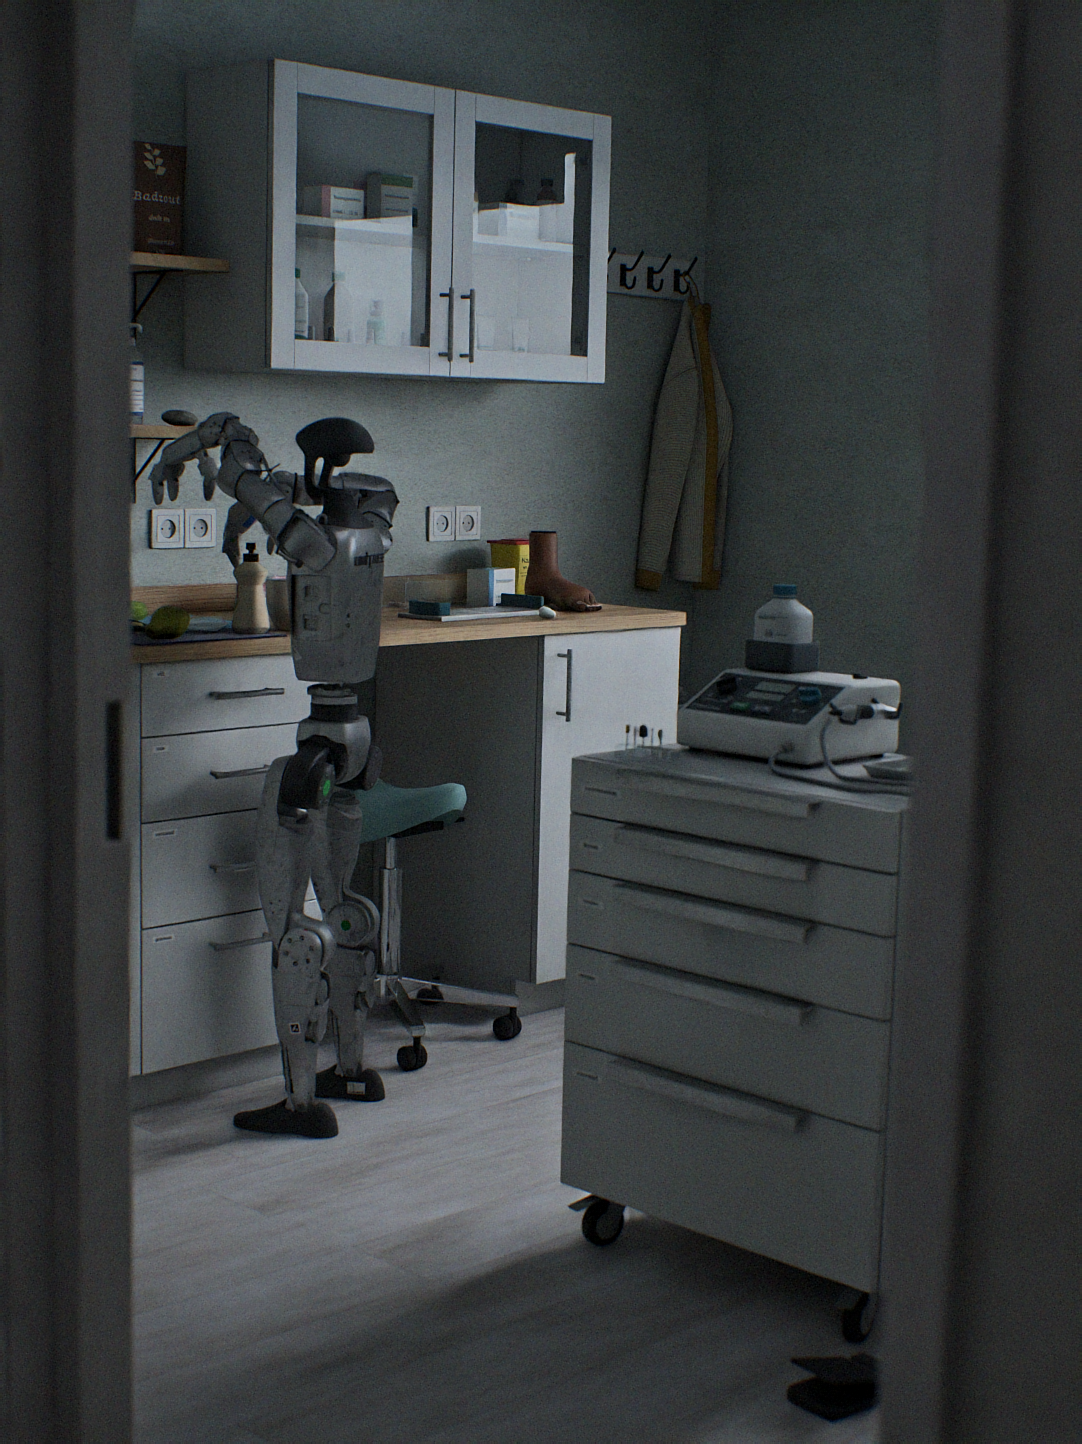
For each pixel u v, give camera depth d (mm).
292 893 3975
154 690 4003
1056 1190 1236
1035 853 1230
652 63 5572
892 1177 1380
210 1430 2836
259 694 4127
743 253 5702
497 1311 3247
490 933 4906
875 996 3041
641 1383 3011
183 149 4486
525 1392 2974
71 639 1995
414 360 4710
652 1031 3348
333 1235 3538
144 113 4508
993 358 1209
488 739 4862
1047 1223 1242
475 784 4903
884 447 5434
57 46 1941
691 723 3488
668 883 3301
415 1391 2969
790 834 3127
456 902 4978
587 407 5541
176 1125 4073
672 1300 3304
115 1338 2124
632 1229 3597
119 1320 2125
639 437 5691
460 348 4801
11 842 2018
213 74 4497
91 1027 2050
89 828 2024
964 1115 1270
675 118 5656
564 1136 3502
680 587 5872
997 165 1197
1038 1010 1236
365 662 4043
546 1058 4570
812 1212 3150
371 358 4623
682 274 5663
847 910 3064
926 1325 1291
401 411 5099
